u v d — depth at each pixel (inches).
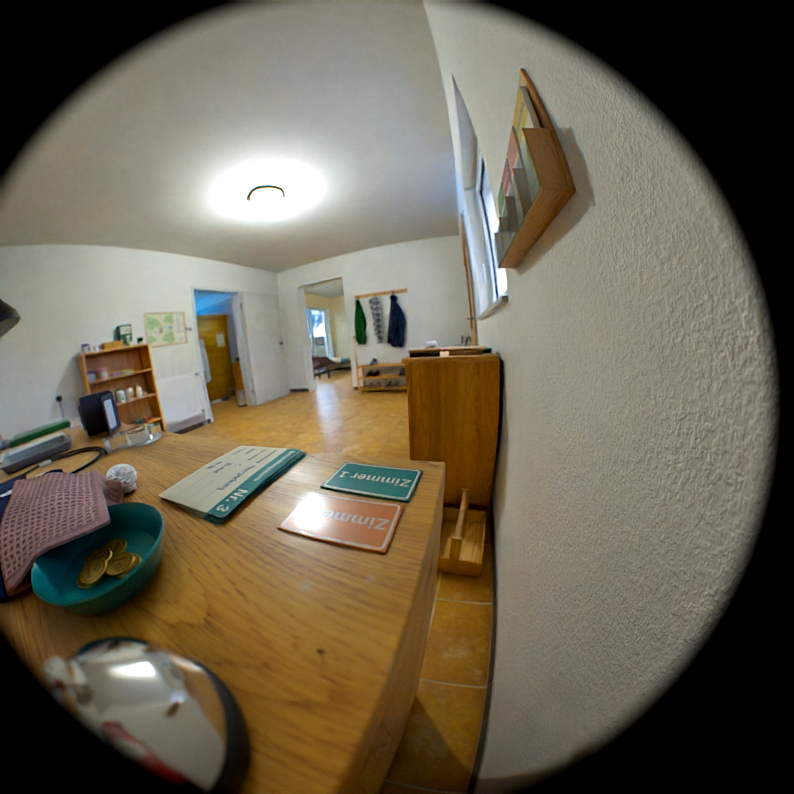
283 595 4.69
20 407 45.55
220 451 13.60
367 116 43.48
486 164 23.81
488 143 19.25
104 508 5.77
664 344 4.50
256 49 17.76
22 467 10.39
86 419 18.18
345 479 9.61
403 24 14.40
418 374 43.28
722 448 2.22
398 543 6.14
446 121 43.80
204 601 4.30
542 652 9.10
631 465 6.38
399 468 10.01
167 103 23.62
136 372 87.07
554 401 15.77
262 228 106.99
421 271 150.70
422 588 5.44
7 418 40.19
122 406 88.61
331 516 7.45
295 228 114.19
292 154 57.12
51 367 57.70
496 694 12.75
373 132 50.38
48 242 44.57
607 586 5.99
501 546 30.20
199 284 125.56
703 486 2.70
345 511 7.64
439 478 9.03
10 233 25.72
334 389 204.05
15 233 27.68
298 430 111.94
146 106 21.48
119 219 58.68
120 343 80.50
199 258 122.42
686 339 3.47
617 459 7.43
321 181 75.42
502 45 4.93
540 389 19.18
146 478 10.36
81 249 60.42
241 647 3.32
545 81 4.46
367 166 68.21
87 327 71.11
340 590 4.82
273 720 2.01
